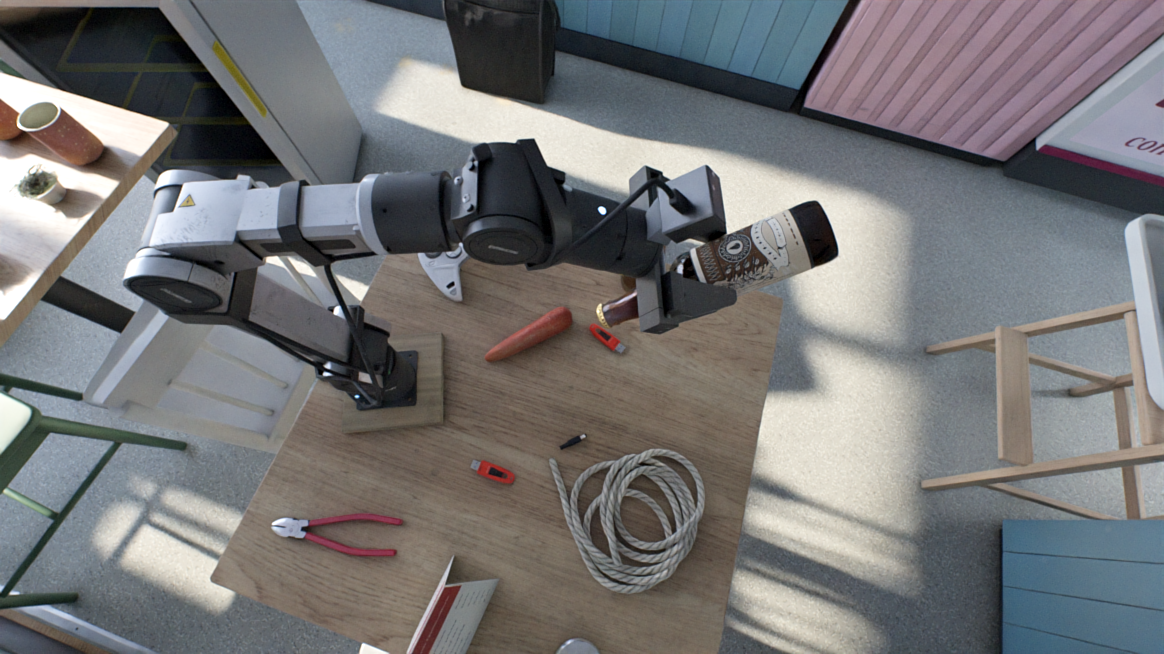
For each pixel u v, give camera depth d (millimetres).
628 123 1947
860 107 1828
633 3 1800
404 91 1969
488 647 637
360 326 598
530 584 667
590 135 1917
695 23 1794
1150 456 956
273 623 1264
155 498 1366
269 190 343
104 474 1384
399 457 724
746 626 1301
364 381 595
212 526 1345
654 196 420
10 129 895
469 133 1899
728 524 705
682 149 1907
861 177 1888
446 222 331
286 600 649
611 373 785
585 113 1959
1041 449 1511
